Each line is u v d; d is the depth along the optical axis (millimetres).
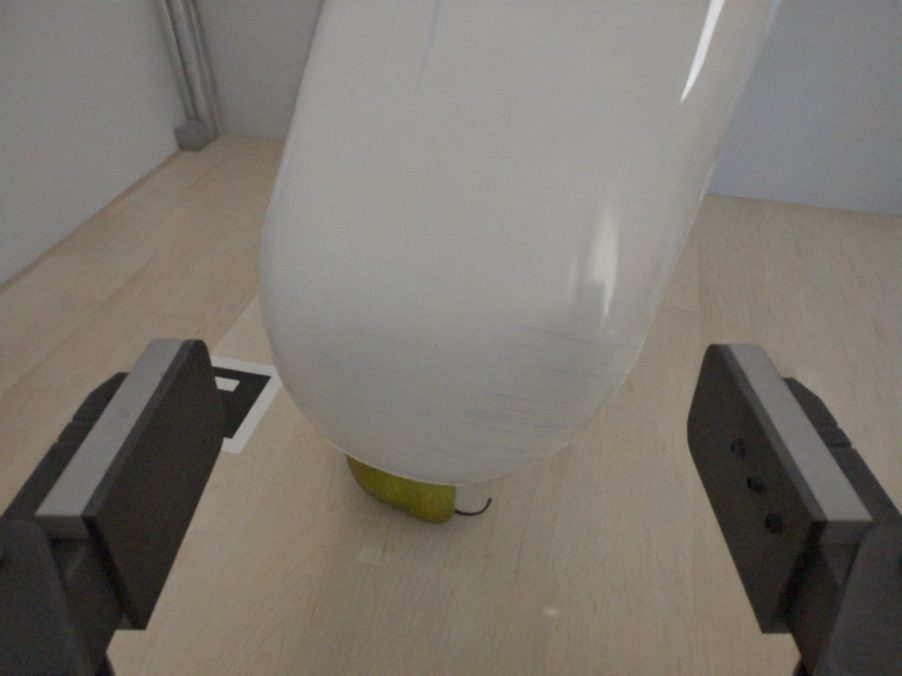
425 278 103
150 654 358
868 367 537
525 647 364
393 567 399
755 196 741
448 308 103
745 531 92
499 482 447
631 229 107
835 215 718
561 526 422
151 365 96
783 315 586
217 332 560
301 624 372
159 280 614
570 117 98
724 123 115
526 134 98
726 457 99
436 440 115
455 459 119
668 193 109
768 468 85
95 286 606
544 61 95
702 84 104
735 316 584
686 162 110
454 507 407
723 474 100
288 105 811
